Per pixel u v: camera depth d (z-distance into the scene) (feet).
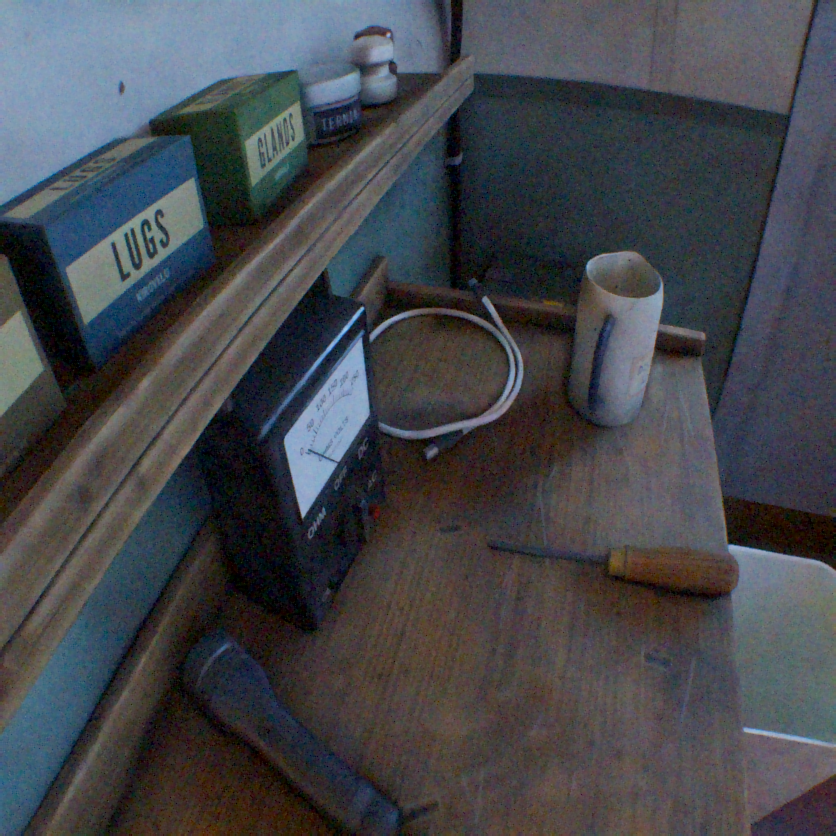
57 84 0.696
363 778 0.925
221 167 0.785
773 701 2.923
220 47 1.057
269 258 0.652
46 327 0.583
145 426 0.476
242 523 1.073
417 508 1.470
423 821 0.926
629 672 1.097
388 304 2.210
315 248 0.769
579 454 1.568
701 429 1.600
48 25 0.659
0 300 0.434
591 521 1.396
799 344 3.217
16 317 0.455
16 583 0.343
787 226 2.736
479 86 3.004
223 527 1.132
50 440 0.502
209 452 0.986
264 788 0.975
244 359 0.630
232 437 0.915
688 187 2.887
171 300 0.678
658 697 1.048
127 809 0.929
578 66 2.763
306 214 0.726
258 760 1.015
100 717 0.906
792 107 2.411
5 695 0.335
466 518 1.435
